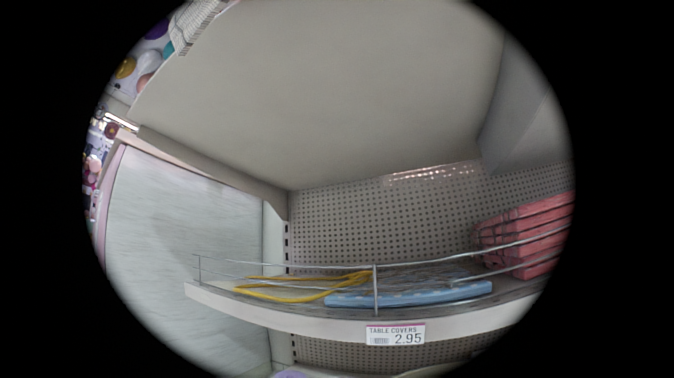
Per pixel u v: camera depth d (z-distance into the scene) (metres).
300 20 0.143
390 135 0.362
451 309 0.141
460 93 0.239
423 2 0.112
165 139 0.305
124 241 0.280
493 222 0.251
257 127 0.321
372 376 0.334
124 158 0.316
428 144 0.394
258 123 0.310
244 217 0.684
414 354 0.339
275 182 0.586
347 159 0.458
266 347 0.538
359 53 0.189
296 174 0.533
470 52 0.162
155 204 0.388
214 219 0.562
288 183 0.599
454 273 0.256
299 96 0.258
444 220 0.457
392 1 0.118
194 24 0.051
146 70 1.138
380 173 0.548
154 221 0.374
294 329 0.177
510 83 0.164
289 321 0.183
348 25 0.151
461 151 0.423
